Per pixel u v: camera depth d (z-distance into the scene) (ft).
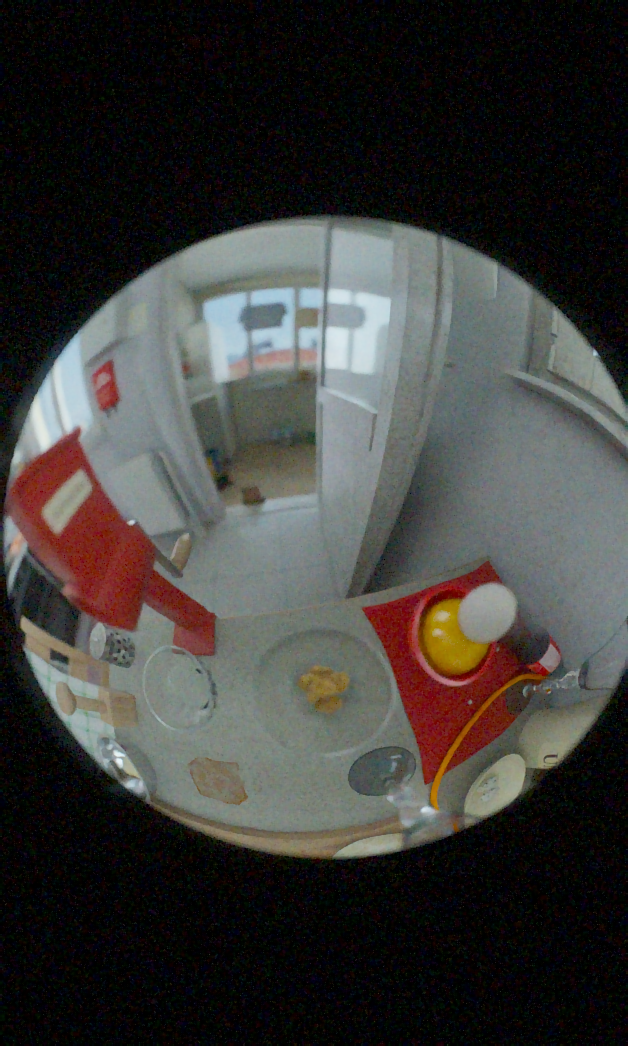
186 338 2.366
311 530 4.283
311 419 7.920
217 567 3.502
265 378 5.845
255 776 0.222
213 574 3.384
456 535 1.247
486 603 0.309
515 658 0.460
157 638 0.515
